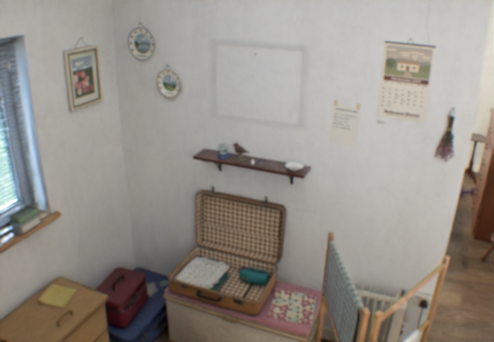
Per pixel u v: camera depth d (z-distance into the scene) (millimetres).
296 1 2106
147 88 2640
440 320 2886
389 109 2104
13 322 2035
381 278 2448
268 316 2330
